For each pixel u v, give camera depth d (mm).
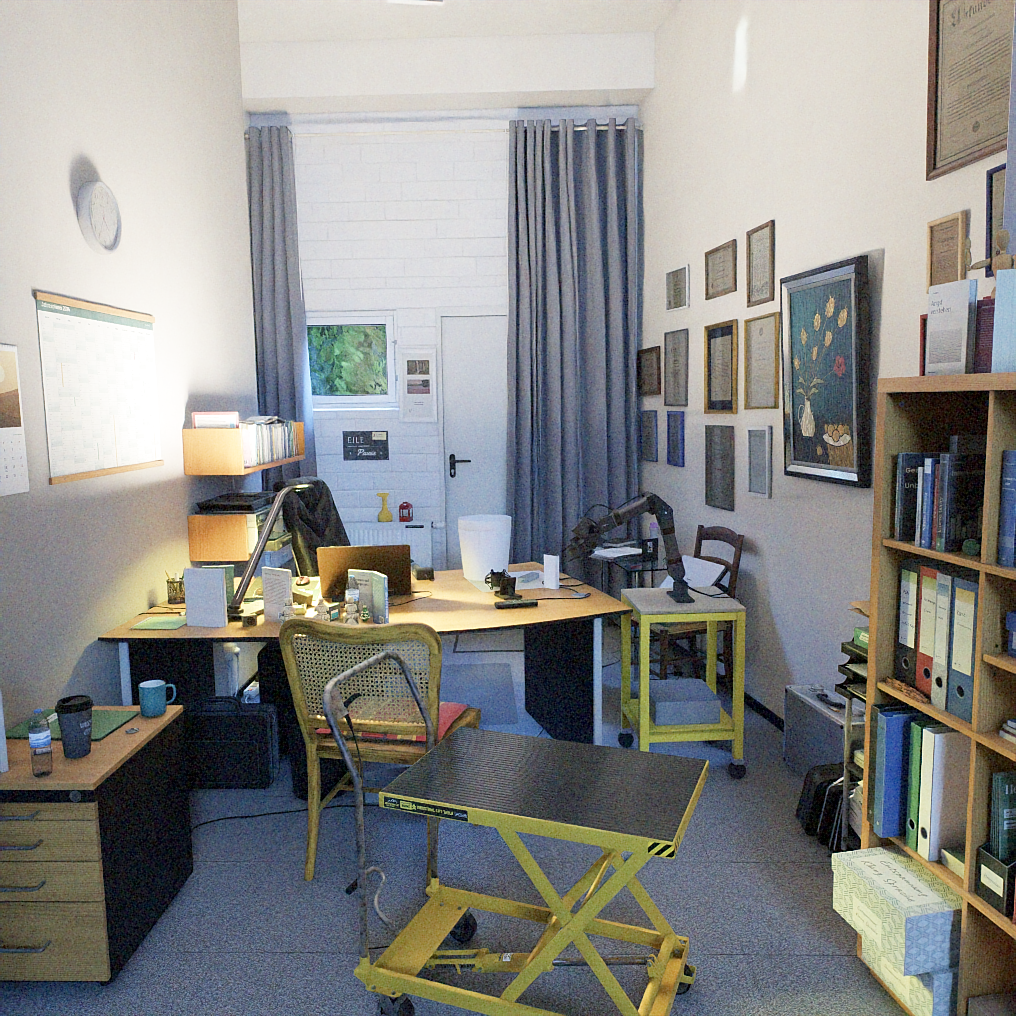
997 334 1822
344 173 5902
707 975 2388
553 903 2018
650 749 3932
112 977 2349
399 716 2772
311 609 3525
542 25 5324
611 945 2526
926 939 2026
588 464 6000
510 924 2634
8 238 2681
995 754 1933
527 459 5895
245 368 4856
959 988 2003
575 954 2487
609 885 1952
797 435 3831
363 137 5871
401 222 5931
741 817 3283
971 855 1953
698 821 3257
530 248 5747
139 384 3549
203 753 3561
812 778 3050
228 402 4582
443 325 6023
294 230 5800
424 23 5272
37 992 2359
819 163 3637
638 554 5120
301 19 5192
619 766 2228
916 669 2169
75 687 3041
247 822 3300
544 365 5931
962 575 2065
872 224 3290
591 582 6099
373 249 5958
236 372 4709
